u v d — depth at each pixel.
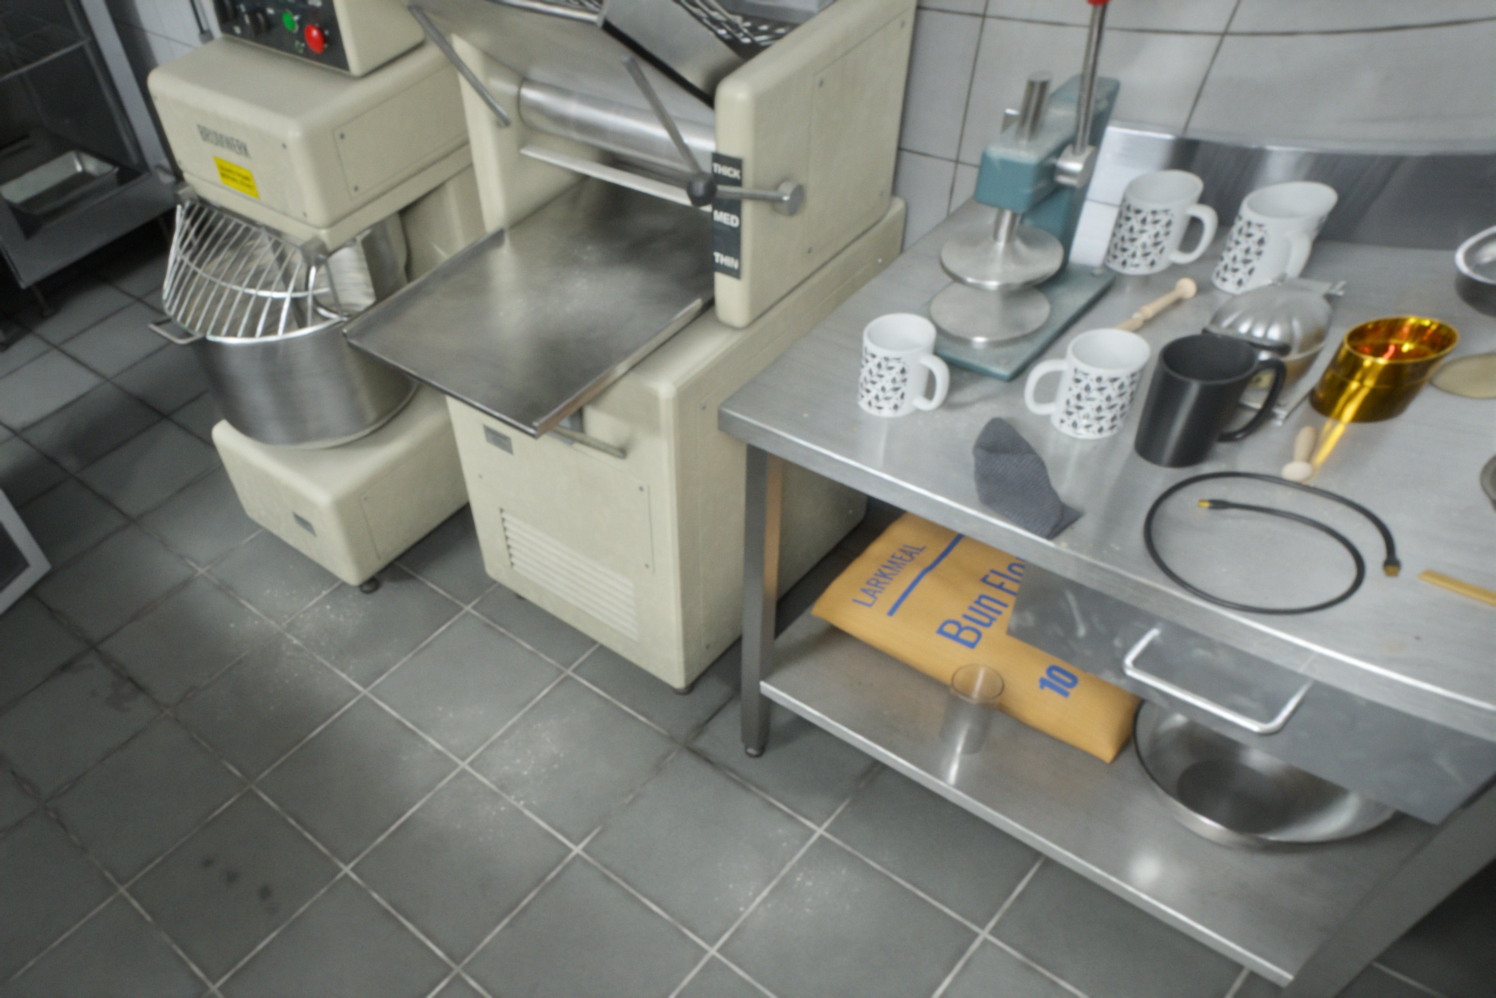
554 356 1.619
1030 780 1.694
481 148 1.788
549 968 1.856
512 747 2.164
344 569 2.388
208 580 2.610
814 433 1.410
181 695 2.384
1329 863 1.551
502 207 1.855
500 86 1.731
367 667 2.358
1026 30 1.598
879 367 1.362
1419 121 1.411
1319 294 1.297
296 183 1.870
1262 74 1.463
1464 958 1.685
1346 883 1.531
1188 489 1.254
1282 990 1.483
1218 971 1.703
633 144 1.653
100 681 2.446
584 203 1.889
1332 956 1.387
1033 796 1.676
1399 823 1.577
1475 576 1.127
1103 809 1.646
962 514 1.295
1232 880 1.551
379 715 2.267
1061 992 1.713
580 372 1.585
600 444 1.682
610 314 1.667
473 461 2.100
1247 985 1.686
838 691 1.852
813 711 1.834
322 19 1.823
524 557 2.208
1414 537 1.167
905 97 1.770
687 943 1.849
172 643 2.491
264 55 1.988
